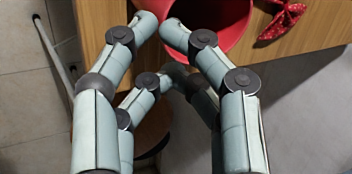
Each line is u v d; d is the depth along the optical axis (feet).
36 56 4.152
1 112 4.515
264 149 0.411
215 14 0.930
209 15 0.951
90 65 1.081
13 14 3.677
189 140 4.631
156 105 2.736
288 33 1.397
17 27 3.797
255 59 1.425
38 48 4.088
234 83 0.450
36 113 4.783
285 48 1.461
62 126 5.179
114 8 0.975
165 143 5.055
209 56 0.490
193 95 0.601
